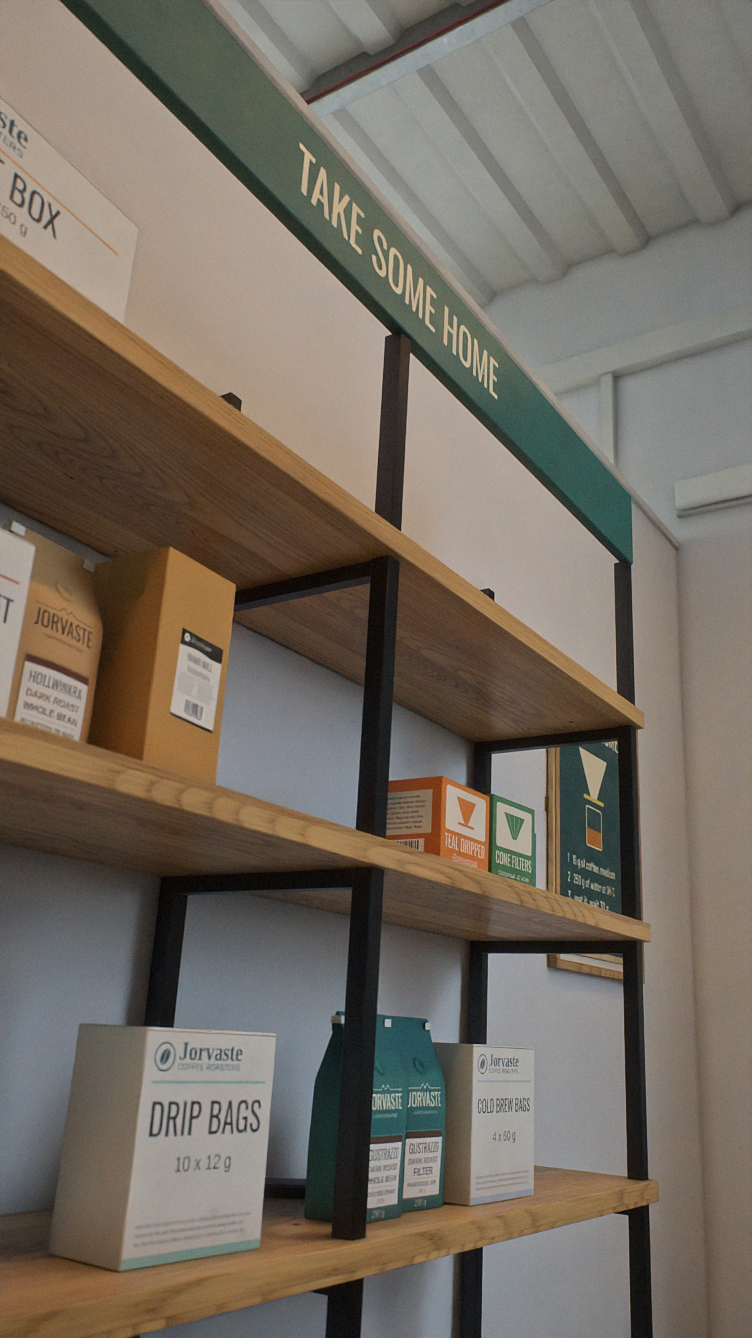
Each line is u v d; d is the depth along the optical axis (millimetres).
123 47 980
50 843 1091
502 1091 1359
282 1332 1365
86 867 1206
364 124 3324
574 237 3740
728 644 3121
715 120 3241
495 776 2076
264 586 1348
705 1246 2668
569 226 3691
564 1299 2010
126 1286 788
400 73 3024
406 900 1386
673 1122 2605
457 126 3275
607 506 1891
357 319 1881
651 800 2798
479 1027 1829
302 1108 1459
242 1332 1306
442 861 1227
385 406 1324
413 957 1743
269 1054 997
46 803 890
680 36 2980
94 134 1386
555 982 2169
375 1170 1125
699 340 3431
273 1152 1398
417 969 1748
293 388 1685
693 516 3309
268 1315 1348
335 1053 1173
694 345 3439
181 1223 885
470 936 1810
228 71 1106
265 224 1684
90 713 935
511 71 3075
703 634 3173
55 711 895
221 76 1095
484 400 1520
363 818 1153
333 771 1630
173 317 1466
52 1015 1140
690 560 3269
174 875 1273
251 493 1122
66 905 1176
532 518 2404
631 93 3166
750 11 2860
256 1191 957
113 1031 912
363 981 1091
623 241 3697
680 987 2782
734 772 2998
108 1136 880
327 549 1242
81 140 1365
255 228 1660
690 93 3155
